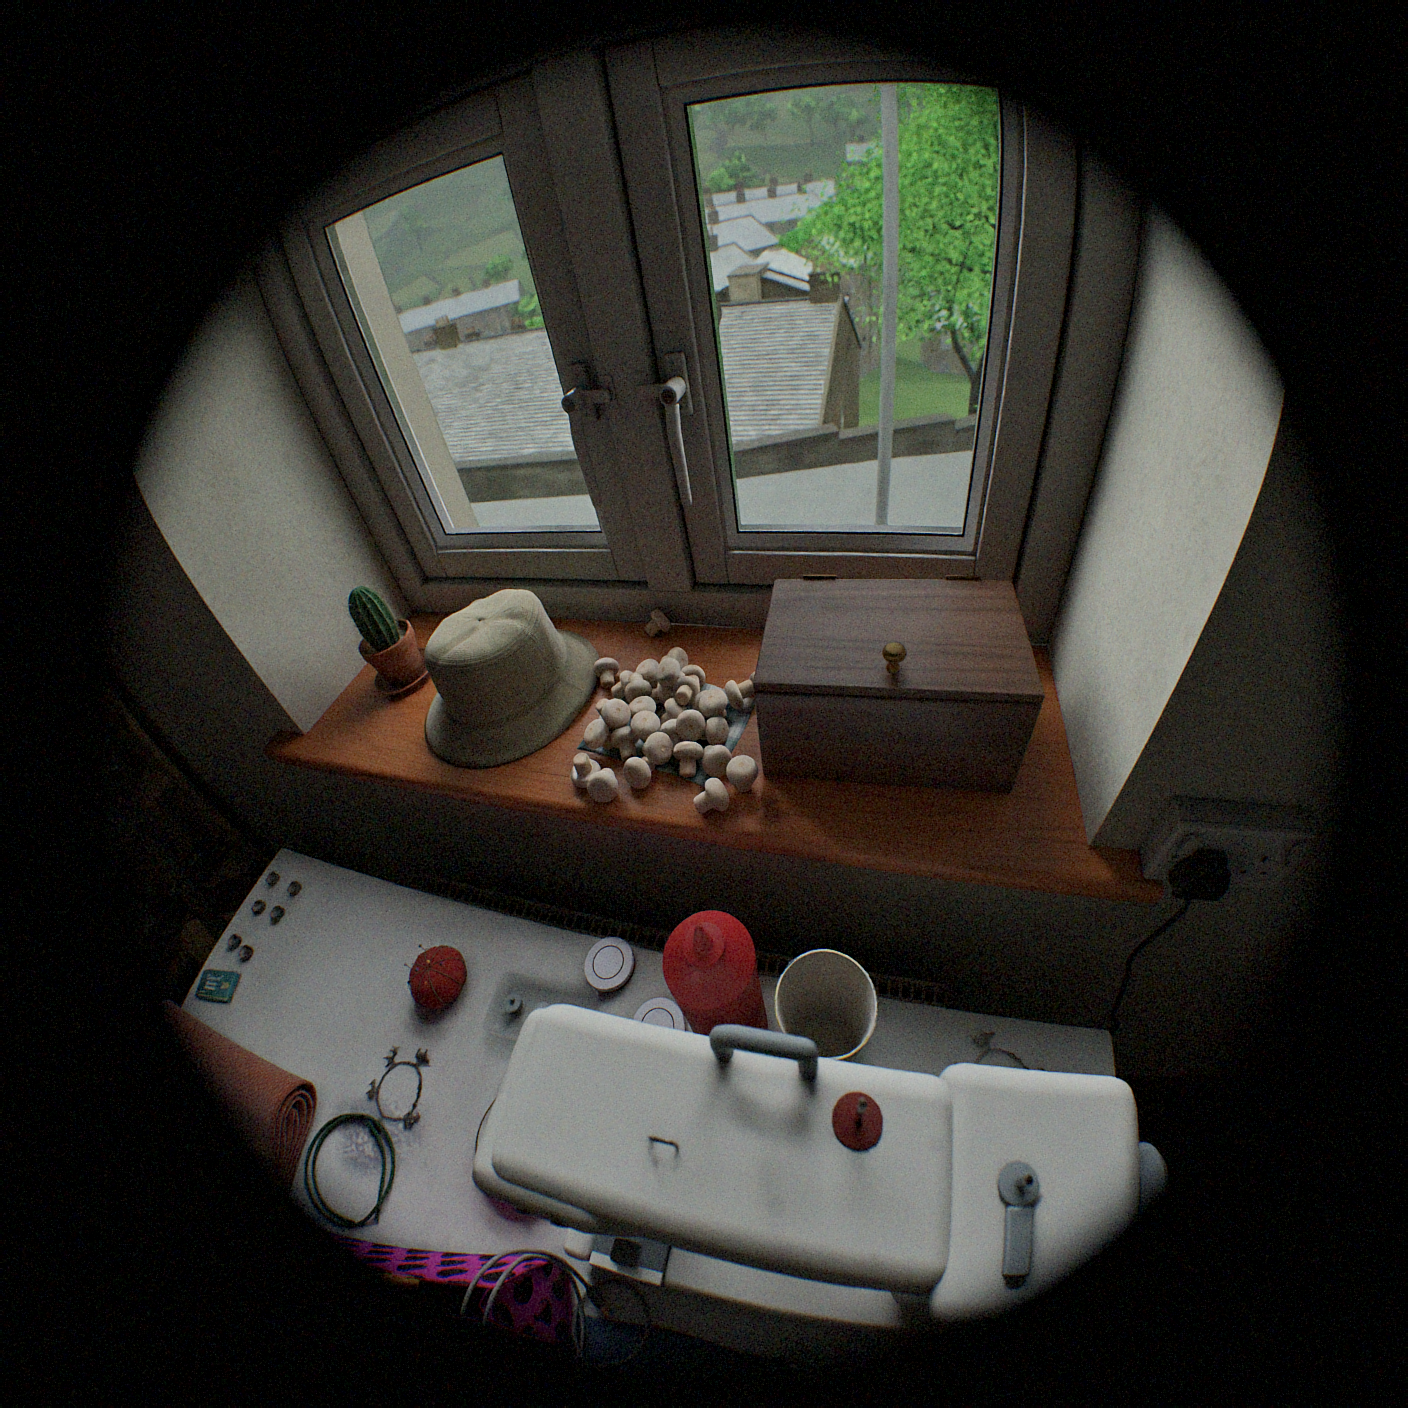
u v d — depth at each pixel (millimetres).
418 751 764
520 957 671
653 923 947
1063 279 480
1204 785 448
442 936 702
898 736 568
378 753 773
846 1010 542
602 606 899
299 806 1062
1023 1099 273
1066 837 547
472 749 730
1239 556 317
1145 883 500
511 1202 279
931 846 565
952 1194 251
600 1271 444
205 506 640
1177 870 468
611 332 612
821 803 619
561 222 555
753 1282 380
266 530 734
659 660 828
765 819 614
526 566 903
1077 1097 268
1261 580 321
